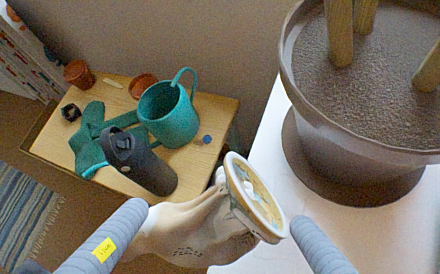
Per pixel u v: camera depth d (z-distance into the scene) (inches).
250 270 13.05
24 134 73.15
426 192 13.01
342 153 9.22
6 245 57.36
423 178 13.37
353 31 10.02
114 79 33.51
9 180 66.21
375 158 7.57
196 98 29.52
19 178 65.78
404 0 10.44
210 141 26.50
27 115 76.64
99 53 40.62
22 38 34.21
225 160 6.37
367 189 13.56
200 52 31.47
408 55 9.01
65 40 40.73
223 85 35.98
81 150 28.27
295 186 14.57
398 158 7.14
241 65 30.82
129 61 39.52
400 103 8.27
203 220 6.78
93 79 33.53
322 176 14.21
